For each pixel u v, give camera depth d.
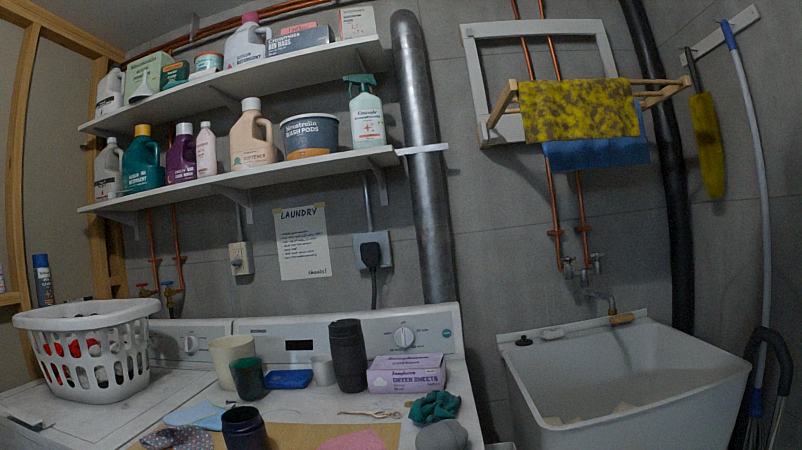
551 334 1.068
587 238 1.135
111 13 1.032
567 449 0.588
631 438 0.574
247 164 1.047
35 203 0.922
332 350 0.770
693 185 1.028
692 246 1.066
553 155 0.900
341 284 1.220
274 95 1.245
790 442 0.500
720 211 0.895
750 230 0.758
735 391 0.543
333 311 1.223
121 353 0.711
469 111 1.175
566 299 1.143
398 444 0.540
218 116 1.270
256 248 1.252
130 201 1.048
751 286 0.758
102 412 0.619
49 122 0.982
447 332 0.923
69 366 0.635
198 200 1.278
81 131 1.074
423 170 1.082
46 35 0.888
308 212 1.230
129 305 0.903
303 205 1.233
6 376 0.682
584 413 1.021
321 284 1.227
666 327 0.937
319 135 0.988
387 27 1.203
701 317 1.014
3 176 0.776
